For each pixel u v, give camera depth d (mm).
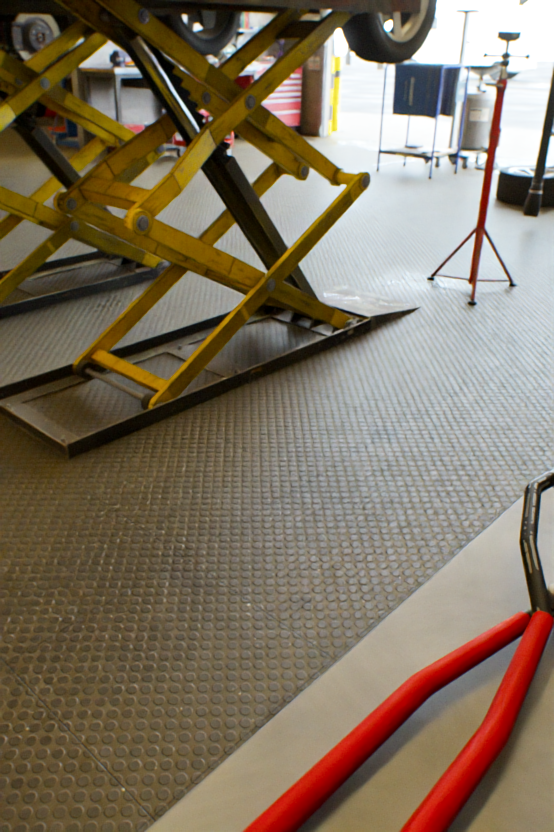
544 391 2791
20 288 3798
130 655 1569
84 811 1252
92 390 2738
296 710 362
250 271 2679
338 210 2902
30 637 1611
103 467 2250
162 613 1684
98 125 3616
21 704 1449
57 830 1221
